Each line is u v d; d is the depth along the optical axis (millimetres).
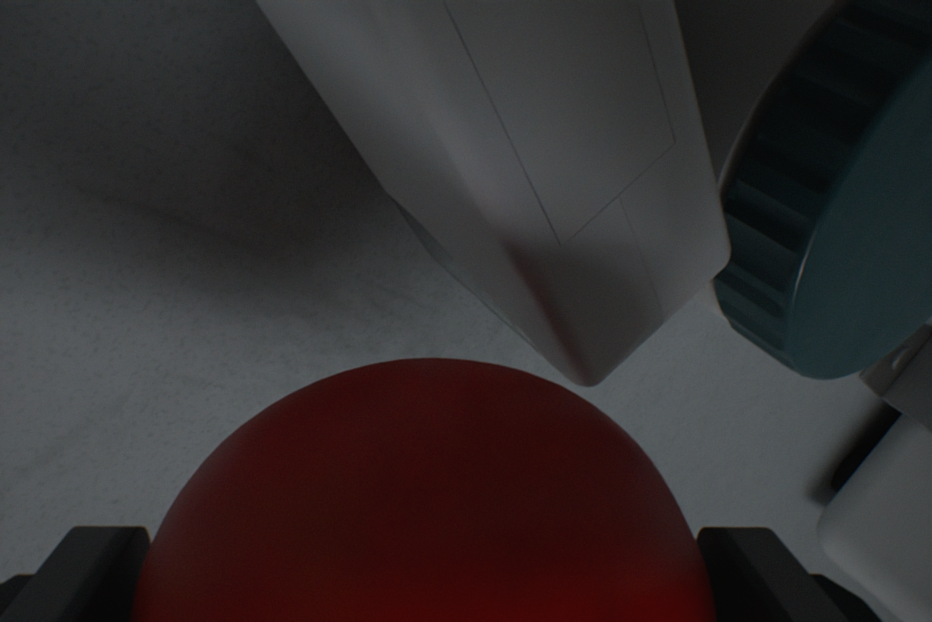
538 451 75
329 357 148
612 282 100
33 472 126
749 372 245
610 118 85
